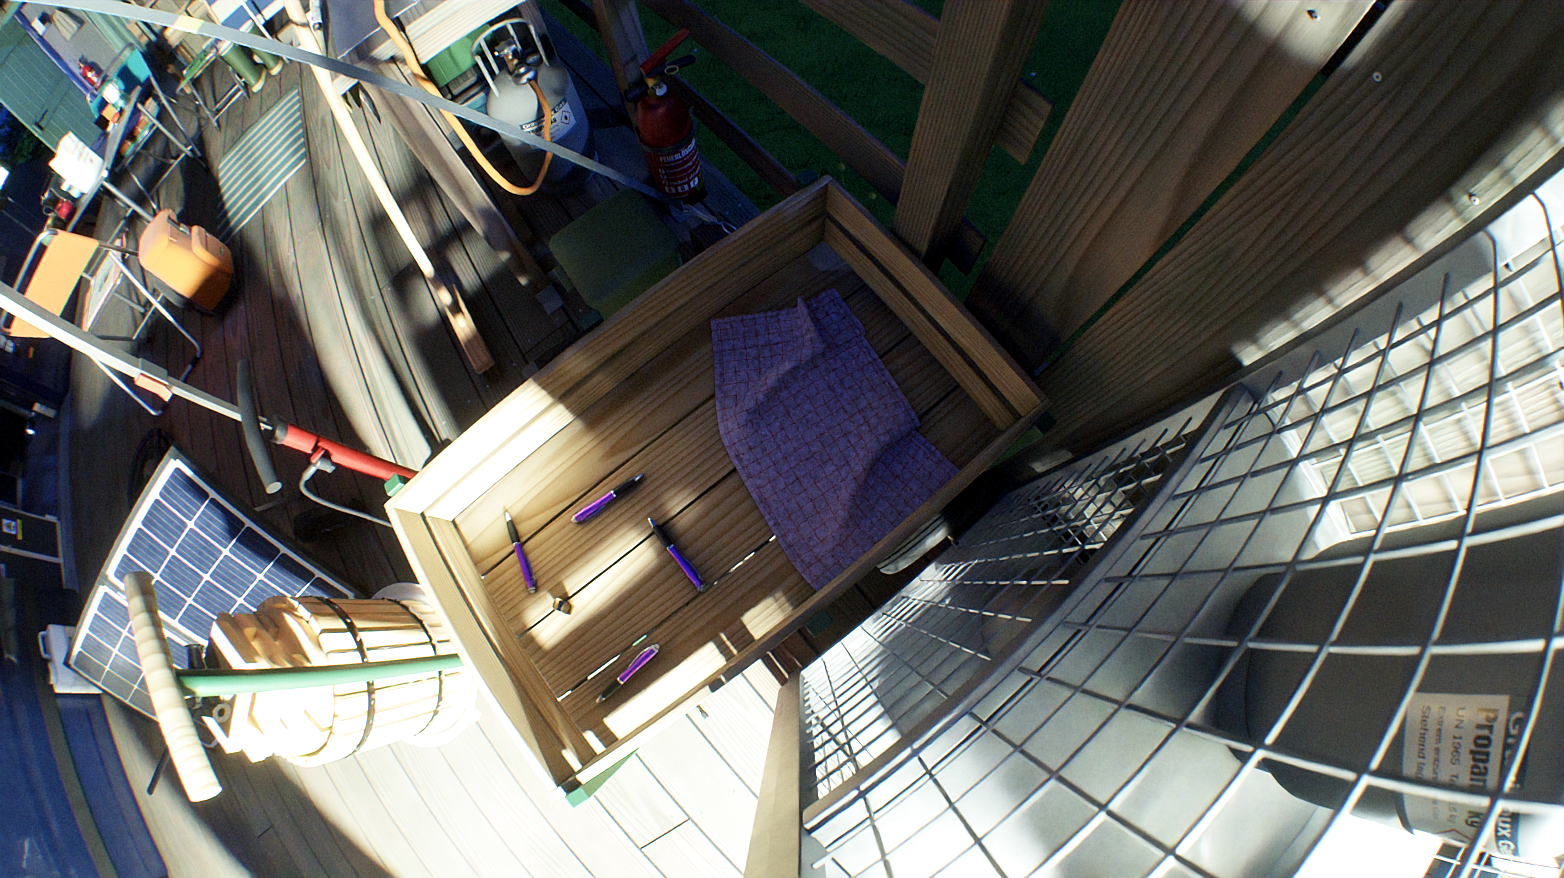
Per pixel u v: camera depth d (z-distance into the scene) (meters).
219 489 0.730
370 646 0.671
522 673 0.693
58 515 1.031
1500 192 0.138
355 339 1.270
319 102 1.617
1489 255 0.153
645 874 0.922
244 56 1.526
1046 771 0.226
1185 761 0.340
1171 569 0.388
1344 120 0.233
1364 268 0.284
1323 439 0.408
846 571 0.727
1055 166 0.533
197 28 0.237
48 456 1.110
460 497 0.774
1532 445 0.160
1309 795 0.230
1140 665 0.367
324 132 1.547
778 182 1.146
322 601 0.651
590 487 0.849
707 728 1.027
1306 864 0.074
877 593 1.109
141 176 1.678
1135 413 0.675
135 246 1.479
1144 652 0.369
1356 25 0.181
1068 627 0.377
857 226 0.813
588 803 0.968
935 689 0.455
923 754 0.351
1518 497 0.182
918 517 0.657
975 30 0.406
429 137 0.717
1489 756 0.087
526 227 1.313
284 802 0.879
